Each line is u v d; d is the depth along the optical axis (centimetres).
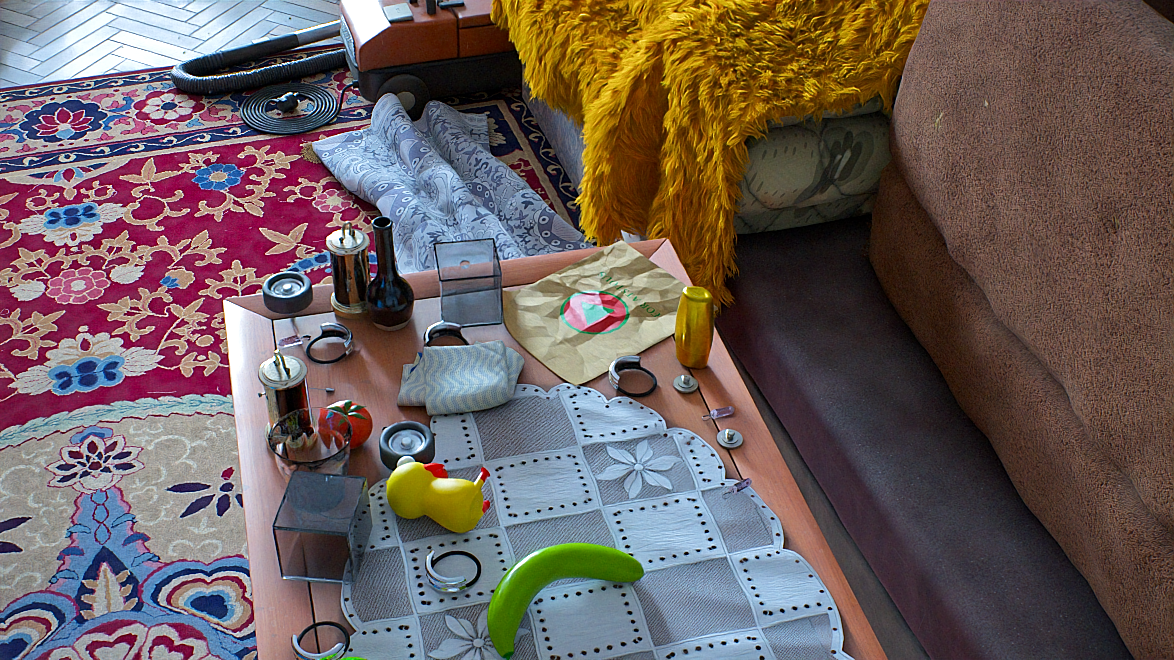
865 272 202.7
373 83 296.0
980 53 162.3
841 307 196.8
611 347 168.2
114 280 256.5
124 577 202.7
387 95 290.3
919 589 162.3
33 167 284.5
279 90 309.9
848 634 136.0
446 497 141.0
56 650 192.4
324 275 259.5
